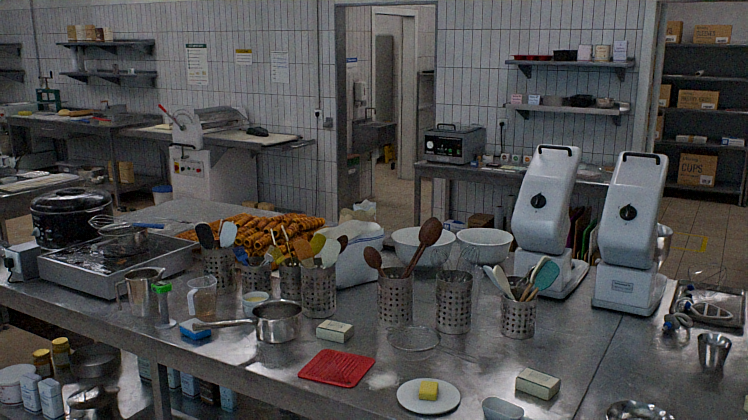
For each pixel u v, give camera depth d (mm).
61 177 4327
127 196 7331
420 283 2483
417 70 7856
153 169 7329
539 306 2269
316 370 1824
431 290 2415
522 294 2093
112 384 2976
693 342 1995
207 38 6463
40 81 7991
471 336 2043
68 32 7240
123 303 2292
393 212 6661
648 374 1806
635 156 2172
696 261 5197
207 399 2802
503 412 1611
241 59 6294
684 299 2124
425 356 1898
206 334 2032
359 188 6564
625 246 2050
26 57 8098
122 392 2909
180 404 2817
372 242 2448
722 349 1805
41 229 2812
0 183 4185
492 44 4983
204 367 1945
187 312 2219
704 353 1837
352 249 2403
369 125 6861
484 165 4761
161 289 2052
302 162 6202
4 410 2757
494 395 1705
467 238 2770
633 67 4502
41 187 4071
